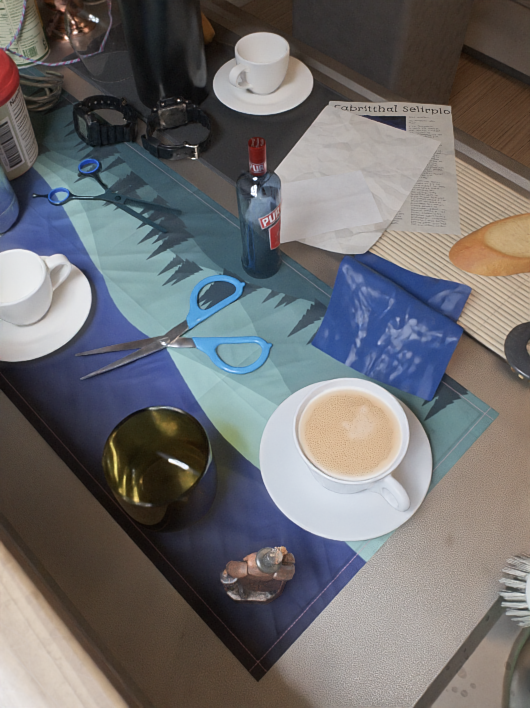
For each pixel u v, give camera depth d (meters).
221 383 0.576
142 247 0.664
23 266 0.602
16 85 0.658
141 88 0.758
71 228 0.681
